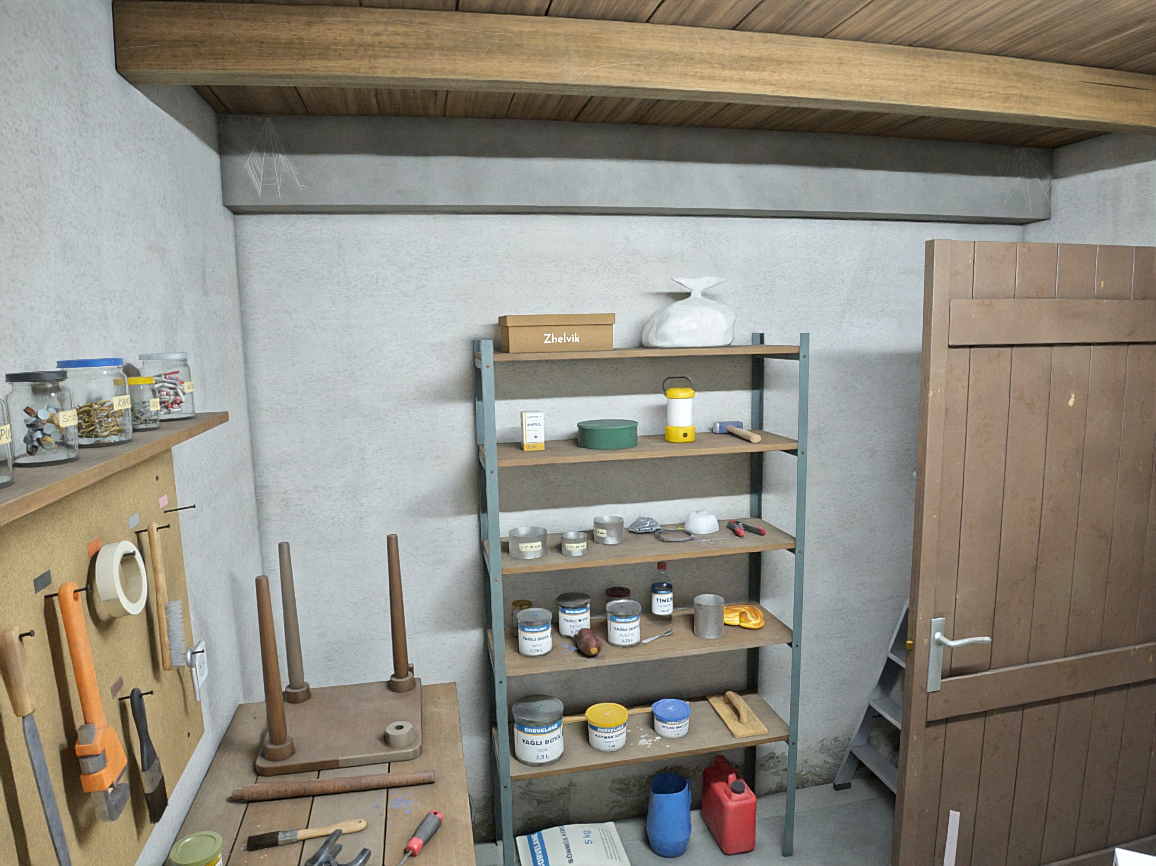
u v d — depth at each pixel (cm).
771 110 211.1
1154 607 201.4
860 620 281.3
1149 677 202.7
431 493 239.9
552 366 242.5
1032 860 205.1
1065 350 182.5
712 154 230.4
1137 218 226.0
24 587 86.4
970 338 174.1
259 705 190.8
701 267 248.5
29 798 83.5
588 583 255.7
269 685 159.3
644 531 246.0
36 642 88.3
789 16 145.4
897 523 278.8
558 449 225.5
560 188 222.0
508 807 224.0
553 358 208.1
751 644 234.2
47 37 103.7
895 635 275.7
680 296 248.4
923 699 186.0
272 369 224.4
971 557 184.9
